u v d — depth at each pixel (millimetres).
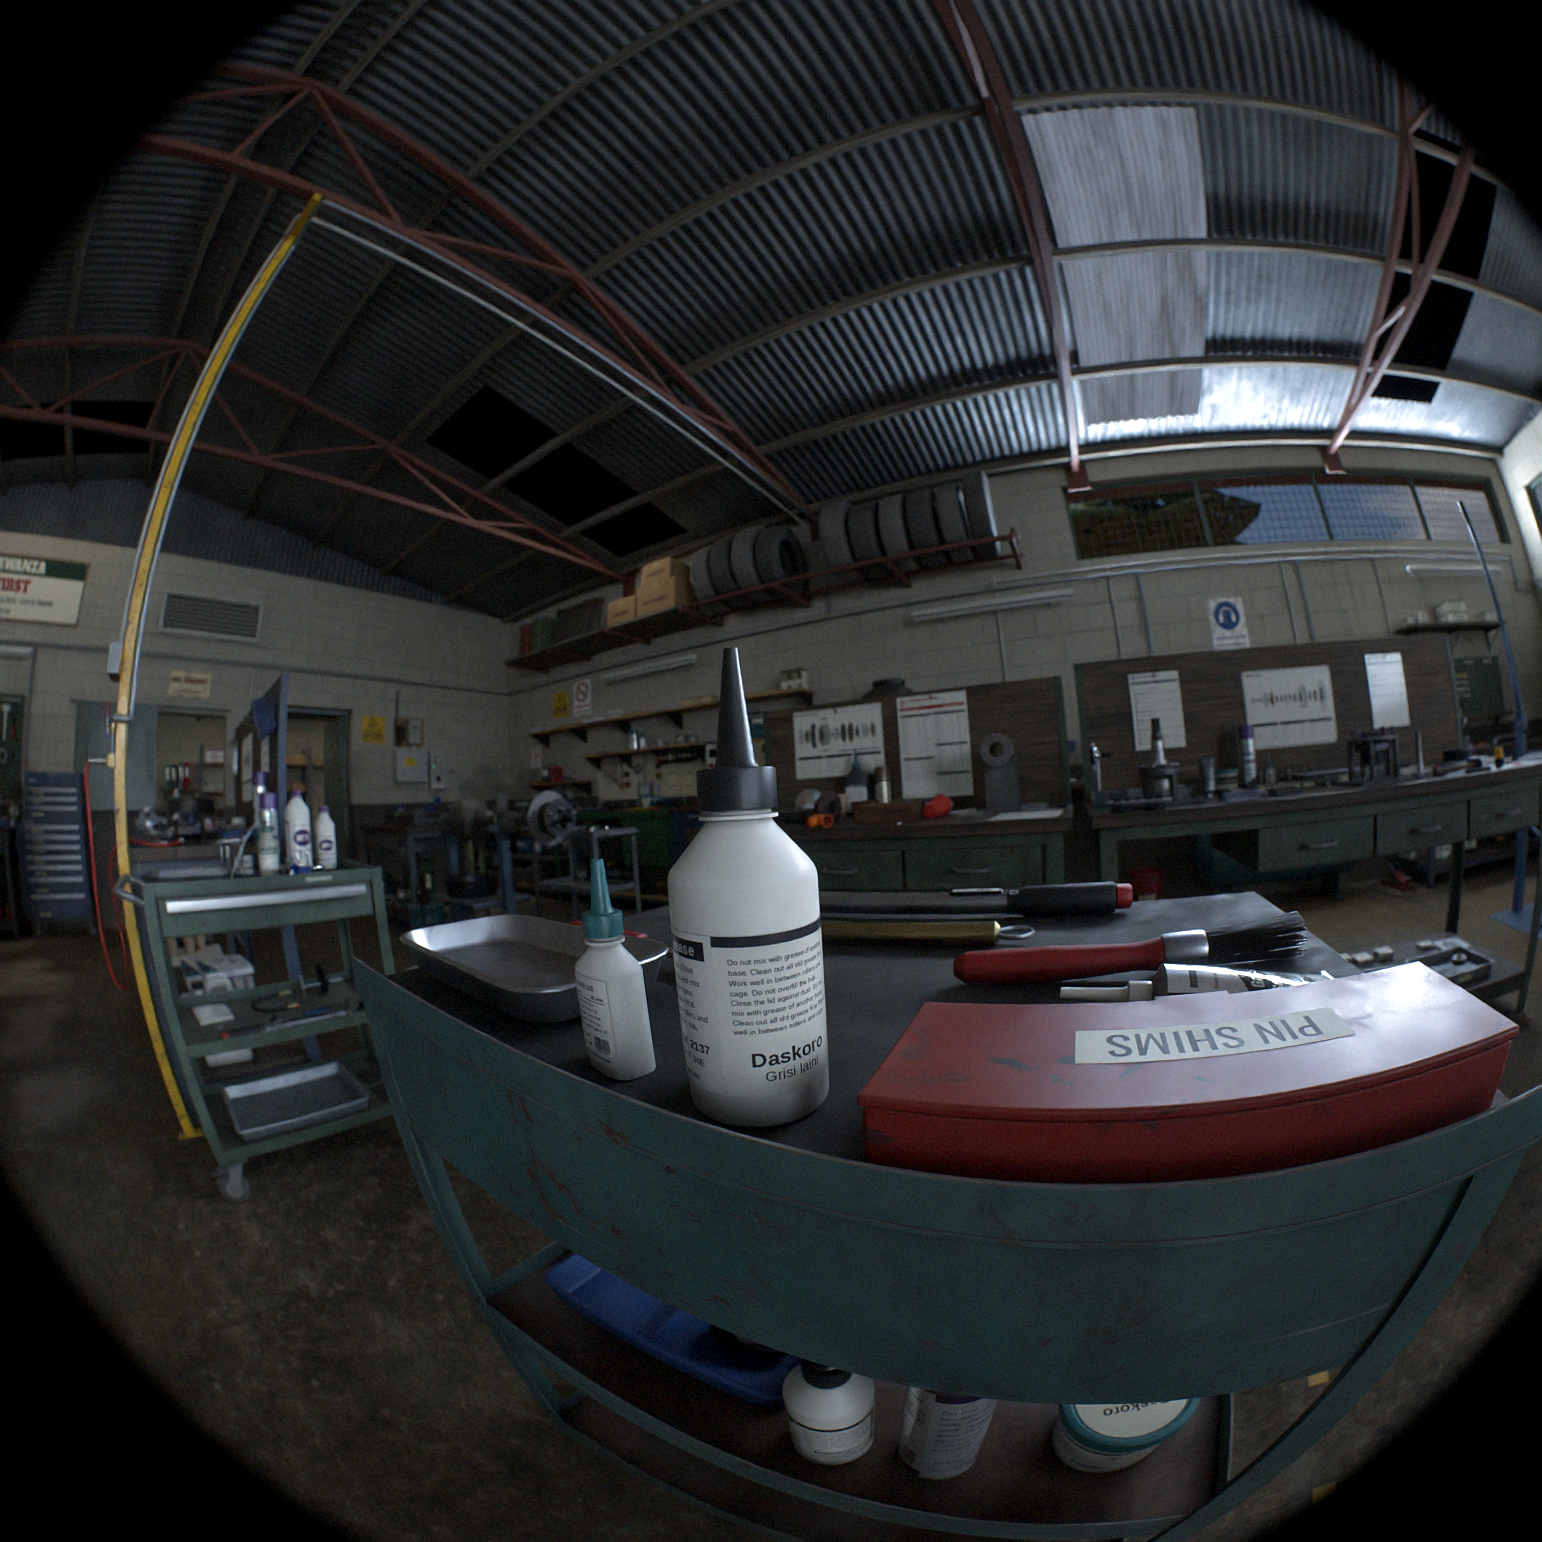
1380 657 1434
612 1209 221
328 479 2735
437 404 2919
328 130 699
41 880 1225
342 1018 1032
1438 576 2256
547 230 1871
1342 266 1233
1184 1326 98
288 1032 880
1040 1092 160
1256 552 3094
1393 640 1398
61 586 1529
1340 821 1105
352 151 785
